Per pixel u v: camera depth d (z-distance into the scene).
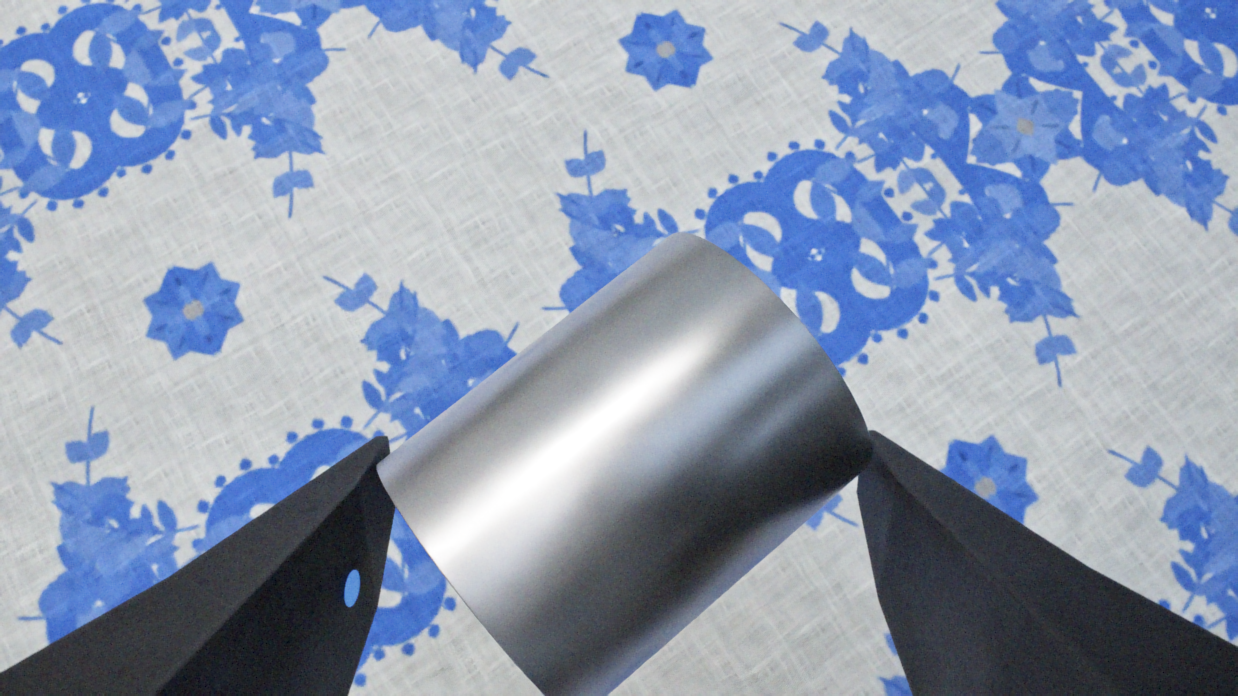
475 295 0.348
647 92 0.373
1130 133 0.373
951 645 0.098
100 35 0.375
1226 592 0.324
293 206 0.356
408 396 0.337
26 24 0.376
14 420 0.331
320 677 0.102
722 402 0.104
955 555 0.096
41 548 0.320
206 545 0.321
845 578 0.323
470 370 0.340
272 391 0.337
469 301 0.347
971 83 0.377
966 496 0.104
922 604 0.105
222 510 0.325
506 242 0.354
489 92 0.371
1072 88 0.378
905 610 0.109
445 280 0.349
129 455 0.329
